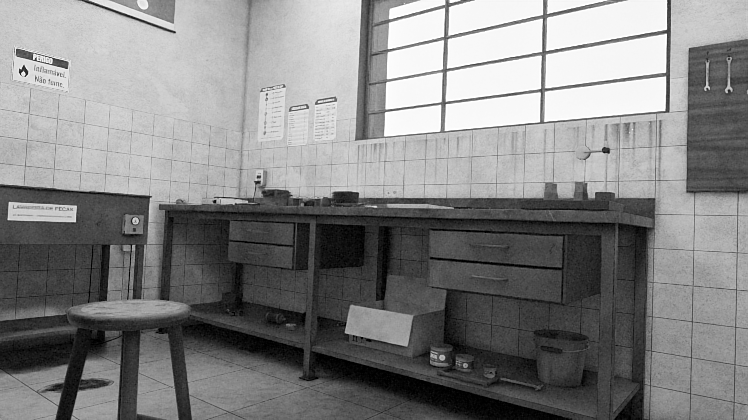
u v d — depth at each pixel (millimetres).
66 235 2548
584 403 1862
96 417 1956
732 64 2053
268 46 3914
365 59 3388
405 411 2170
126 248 3276
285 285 3644
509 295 1924
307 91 3616
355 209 2366
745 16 2049
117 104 3265
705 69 2111
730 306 2027
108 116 3220
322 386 2456
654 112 2308
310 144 3567
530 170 2573
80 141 3089
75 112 3065
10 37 2792
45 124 2936
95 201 2658
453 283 2074
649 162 2239
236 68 3998
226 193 3938
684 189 2150
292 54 3737
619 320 2278
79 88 3081
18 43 2823
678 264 2148
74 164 3064
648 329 2204
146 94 3418
